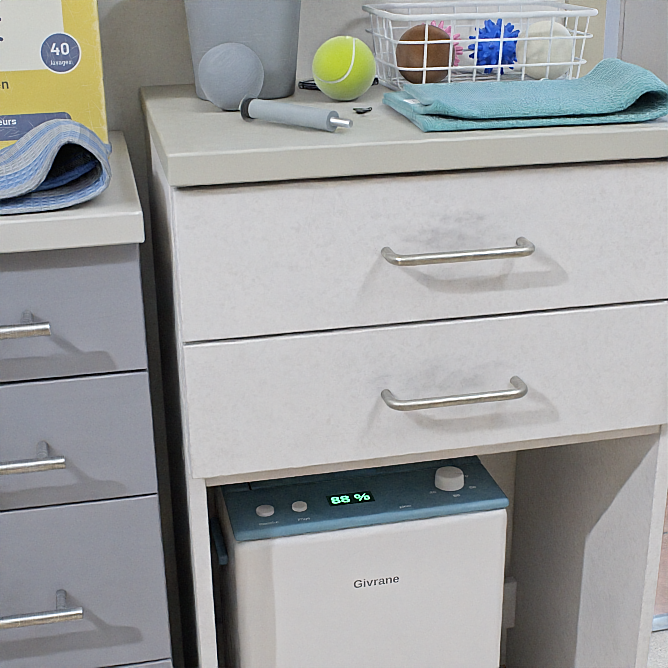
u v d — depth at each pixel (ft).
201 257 3.127
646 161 3.340
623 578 4.120
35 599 3.469
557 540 4.730
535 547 4.994
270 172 3.050
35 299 3.144
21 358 3.193
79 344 3.217
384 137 3.152
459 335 3.388
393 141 3.101
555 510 4.724
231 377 3.271
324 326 3.280
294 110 3.261
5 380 3.205
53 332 3.188
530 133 3.186
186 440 3.370
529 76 4.203
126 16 4.115
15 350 3.181
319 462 3.432
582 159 3.239
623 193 3.345
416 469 4.145
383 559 3.877
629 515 4.027
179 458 3.829
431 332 3.363
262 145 3.067
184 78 4.239
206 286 3.159
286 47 3.775
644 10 13.545
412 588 3.946
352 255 3.223
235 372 3.268
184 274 3.133
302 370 3.313
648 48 13.726
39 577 3.445
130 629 3.581
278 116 3.298
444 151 3.138
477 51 4.207
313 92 3.975
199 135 3.223
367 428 3.428
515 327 3.420
